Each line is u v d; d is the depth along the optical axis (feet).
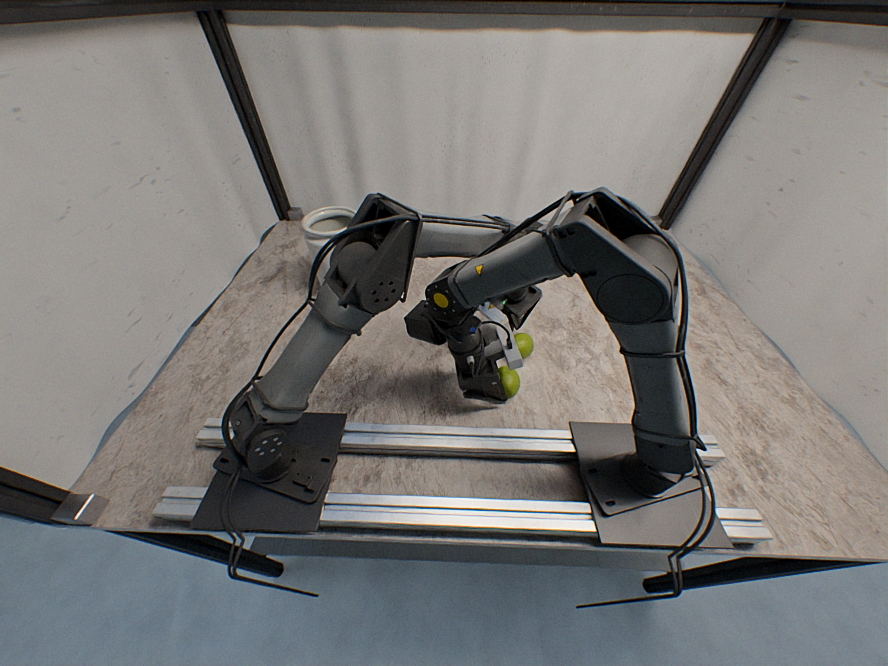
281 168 3.496
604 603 1.924
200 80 2.615
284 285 2.970
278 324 2.622
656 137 3.183
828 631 3.504
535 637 3.451
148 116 2.147
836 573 3.858
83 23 1.759
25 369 1.591
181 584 3.733
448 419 2.051
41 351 1.649
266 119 3.160
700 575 2.967
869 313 1.959
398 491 1.752
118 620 3.515
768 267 2.565
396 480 1.792
